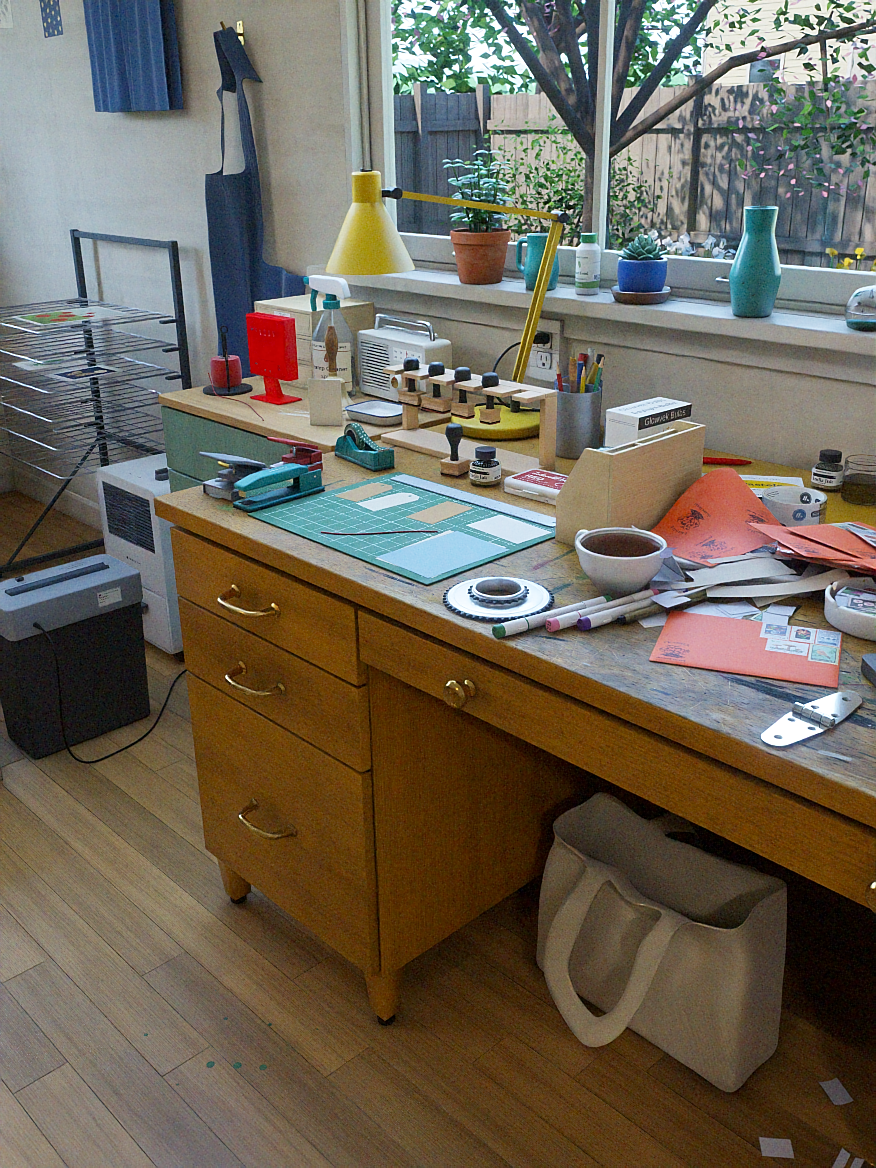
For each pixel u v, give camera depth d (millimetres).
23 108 3376
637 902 1578
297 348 2327
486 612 1252
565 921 1611
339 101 2365
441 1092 1571
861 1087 1569
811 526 1392
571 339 2086
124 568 2465
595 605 1255
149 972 1801
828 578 1275
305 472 1664
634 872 1710
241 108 2544
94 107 3081
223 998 1745
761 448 1857
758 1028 1573
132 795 2279
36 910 1948
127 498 2909
